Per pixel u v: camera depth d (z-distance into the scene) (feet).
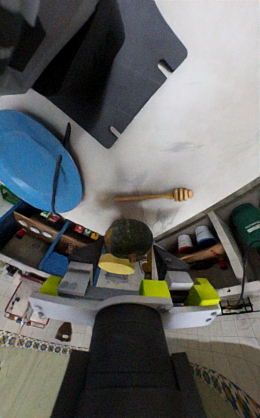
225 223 4.341
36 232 4.113
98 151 0.523
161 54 0.263
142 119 0.414
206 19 0.210
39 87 0.214
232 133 0.393
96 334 0.191
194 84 0.319
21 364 2.297
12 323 2.705
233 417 1.971
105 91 0.345
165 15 0.215
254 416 1.844
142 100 0.351
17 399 2.096
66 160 0.514
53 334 3.174
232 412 1.986
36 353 2.567
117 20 0.173
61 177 0.635
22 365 2.296
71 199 0.699
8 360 2.235
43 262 3.196
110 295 0.281
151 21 0.213
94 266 0.371
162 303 0.237
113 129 0.451
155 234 0.933
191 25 0.220
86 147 0.516
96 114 0.395
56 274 3.186
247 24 0.207
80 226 5.126
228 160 0.465
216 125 0.387
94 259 0.359
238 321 2.676
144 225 0.492
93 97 0.359
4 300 2.958
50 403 2.240
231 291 2.382
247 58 0.240
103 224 0.932
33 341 2.713
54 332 3.232
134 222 0.480
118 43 0.237
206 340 3.000
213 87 0.313
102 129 0.429
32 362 2.407
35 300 0.235
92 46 0.185
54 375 2.465
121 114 0.387
